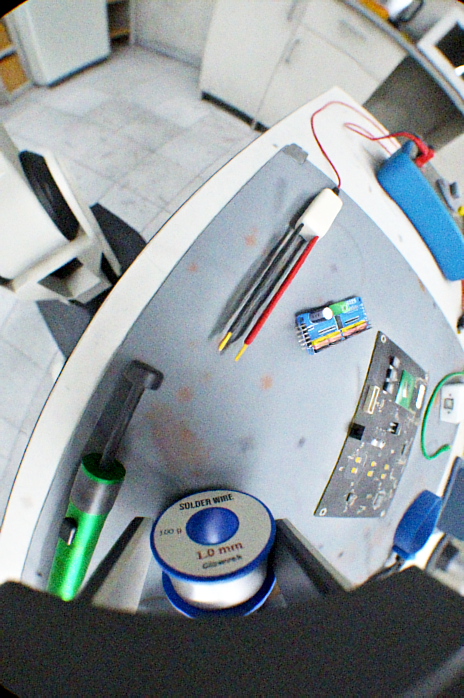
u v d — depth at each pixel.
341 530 0.131
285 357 0.119
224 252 0.111
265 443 0.113
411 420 0.158
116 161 0.767
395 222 0.174
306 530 0.120
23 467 0.073
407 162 0.135
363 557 0.141
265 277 0.104
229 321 0.110
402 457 0.153
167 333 0.100
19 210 0.143
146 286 0.099
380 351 0.145
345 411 0.133
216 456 0.104
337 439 0.130
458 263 0.175
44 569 0.066
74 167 0.698
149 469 0.093
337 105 0.170
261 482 0.111
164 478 0.095
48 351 0.674
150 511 0.091
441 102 0.556
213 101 0.931
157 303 0.099
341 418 0.131
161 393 0.097
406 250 0.176
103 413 0.088
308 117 0.148
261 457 0.112
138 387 0.083
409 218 0.183
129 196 0.792
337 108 0.169
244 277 0.114
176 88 0.870
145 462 0.093
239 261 0.113
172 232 0.104
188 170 0.887
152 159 0.826
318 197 0.118
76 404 0.086
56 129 0.645
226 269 0.111
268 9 0.339
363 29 0.308
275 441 0.115
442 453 0.186
